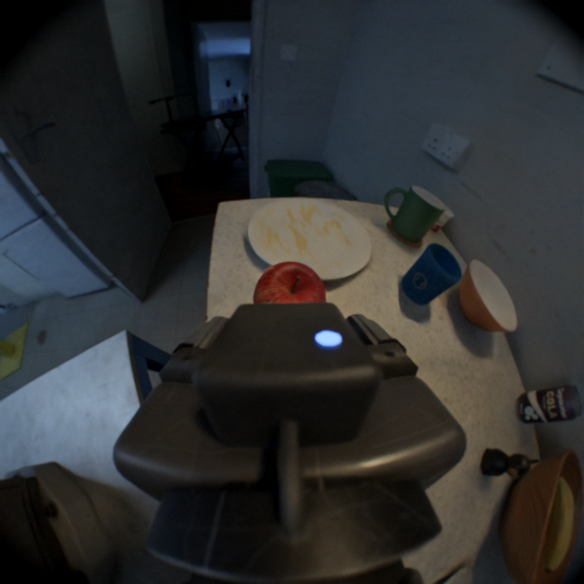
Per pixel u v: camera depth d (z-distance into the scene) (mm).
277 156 1025
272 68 499
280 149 980
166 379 51
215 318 113
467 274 229
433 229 377
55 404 123
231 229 276
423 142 343
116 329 816
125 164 574
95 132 317
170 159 1626
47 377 135
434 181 391
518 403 181
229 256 248
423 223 278
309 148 1007
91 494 85
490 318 191
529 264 204
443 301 271
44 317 680
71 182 306
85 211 415
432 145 321
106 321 820
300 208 307
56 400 127
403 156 465
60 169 240
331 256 263
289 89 623
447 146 282
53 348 620
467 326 255
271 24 285
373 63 358
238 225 282
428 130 332
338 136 814
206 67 1270
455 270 205
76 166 302
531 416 147
